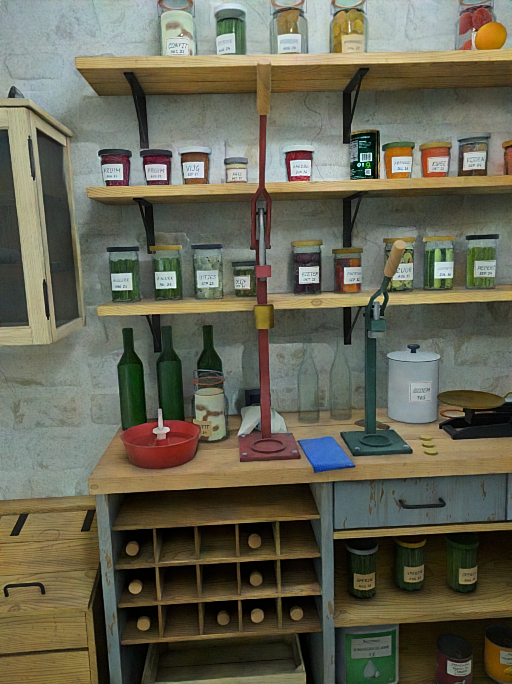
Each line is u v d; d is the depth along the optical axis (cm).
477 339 171.7
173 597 138.1
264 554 137.2
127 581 145.5
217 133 157.6
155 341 161.4
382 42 155.8
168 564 135.4
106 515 130.3
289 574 146.0
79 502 167.6
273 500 143.7
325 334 169.2
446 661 155.4
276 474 127.7
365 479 129.1
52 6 149.5
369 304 132.1
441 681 157.8
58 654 137.9
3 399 167.3
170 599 137.3
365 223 164.1
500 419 151.3
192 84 145.3
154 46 152.9
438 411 167.0
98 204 158.7
